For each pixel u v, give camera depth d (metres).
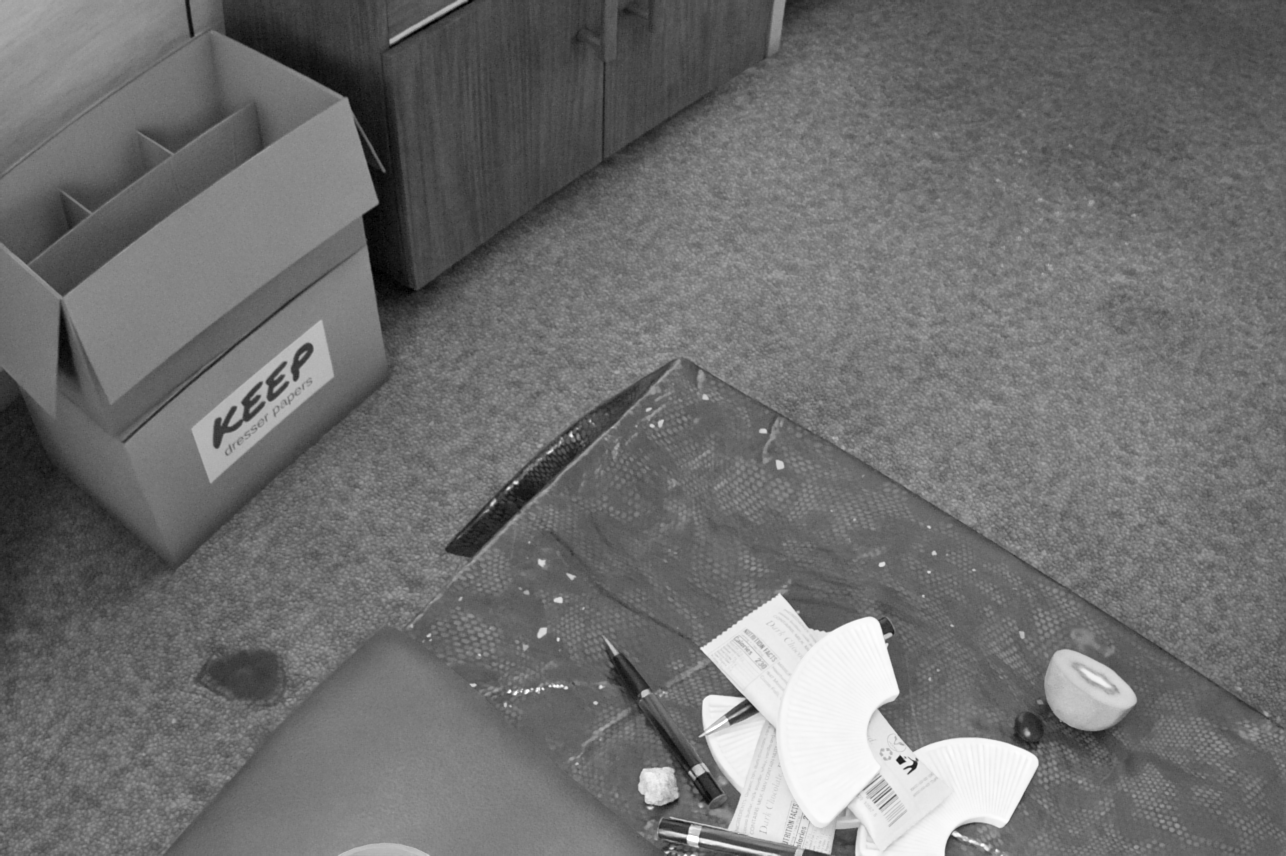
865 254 2.095
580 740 0.886
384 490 1.805
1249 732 0.954
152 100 1.472
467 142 1.713
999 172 2.222
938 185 2.187
